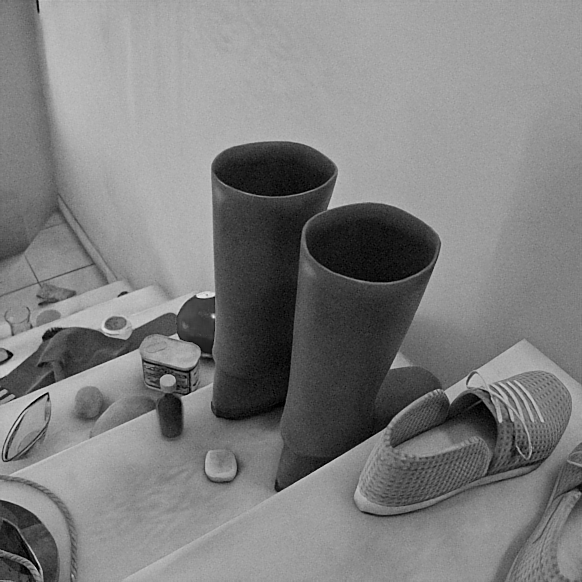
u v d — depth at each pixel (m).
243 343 0.654
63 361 1.216
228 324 0.642
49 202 2.540
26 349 1.497
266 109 0.976
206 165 1.230
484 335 0.744
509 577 0.436
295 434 0.609
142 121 1.443
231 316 0.629
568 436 0.572
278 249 0.559
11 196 2.404
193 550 0.453
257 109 0.998
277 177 0.624
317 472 0.525
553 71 0.539
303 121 0.904
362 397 0.555
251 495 0.686
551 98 0.552
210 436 0.743
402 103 0.723
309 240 0.507
